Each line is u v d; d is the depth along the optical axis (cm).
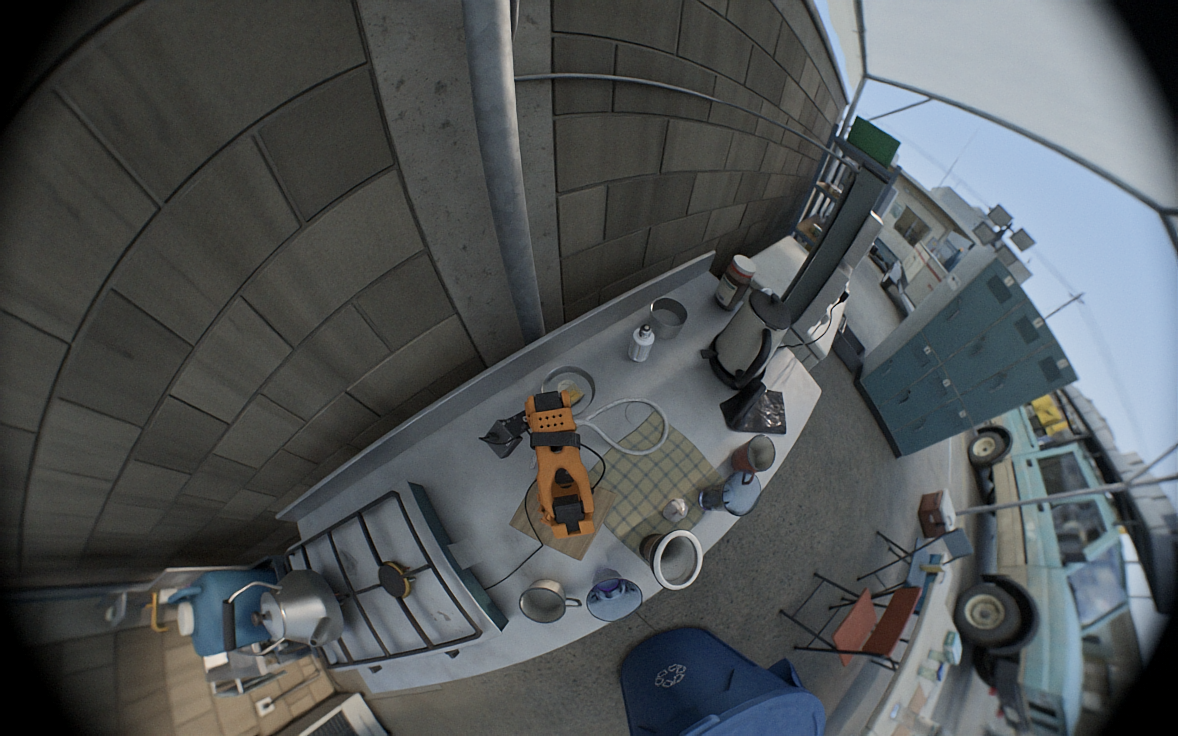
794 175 113.3
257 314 20.2
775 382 64.2
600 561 43.5
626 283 99.7
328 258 28.5
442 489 49.5
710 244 117.0
